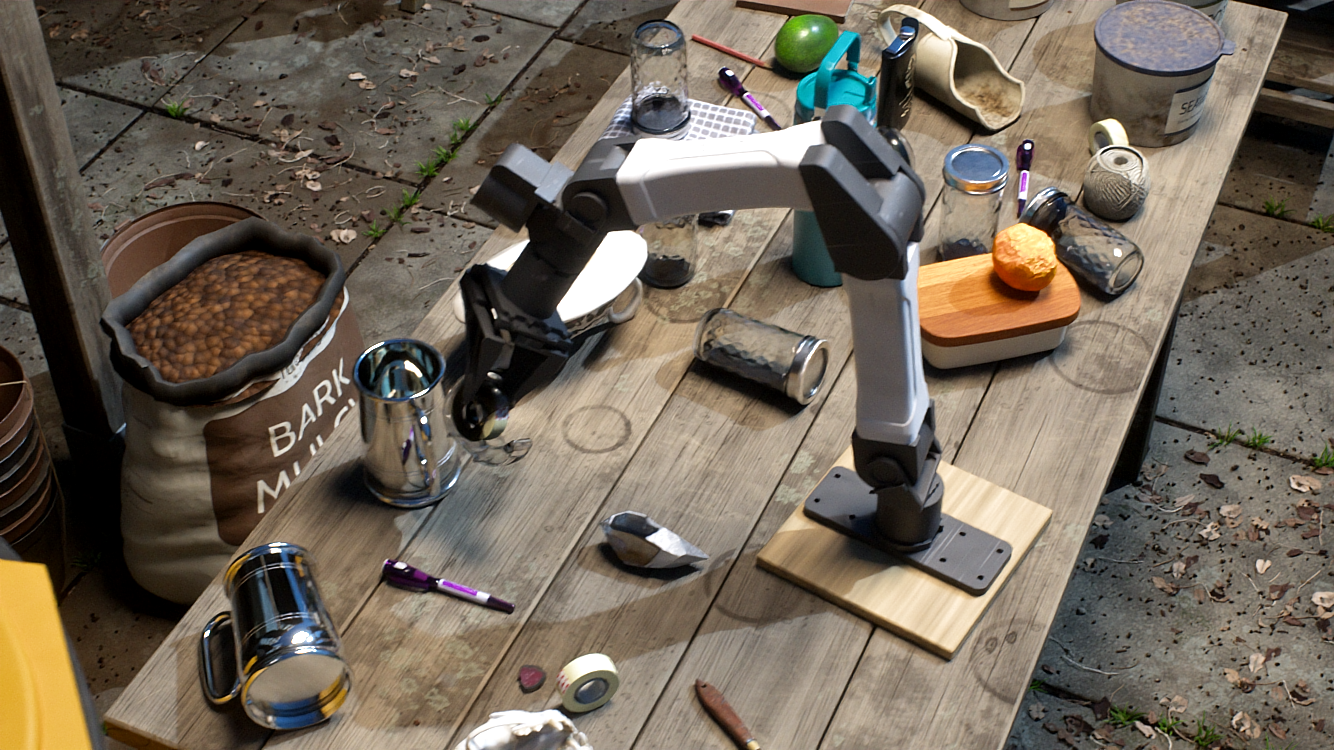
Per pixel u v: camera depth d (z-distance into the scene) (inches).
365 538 75.74
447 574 74.36
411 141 146.00
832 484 76.28
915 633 71.33
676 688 70.27
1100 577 114.02
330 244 137.21
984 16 102.00
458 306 79.85
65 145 102.80
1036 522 75.24
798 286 86.44
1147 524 117.05
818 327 84.44
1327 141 144.80
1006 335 80.72
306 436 105.88
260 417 103.00
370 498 77.30
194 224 125.42
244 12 159.06
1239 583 113.59
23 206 103.16
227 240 108.68
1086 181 89.28
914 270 66.65
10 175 101.90
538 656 71.42
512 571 74.44
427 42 155.33
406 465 75.32
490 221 138.83
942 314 81.16
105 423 113.55
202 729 69.18
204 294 105.63
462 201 140.54
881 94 92.58
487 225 138.77
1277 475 119.92
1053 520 76.06
